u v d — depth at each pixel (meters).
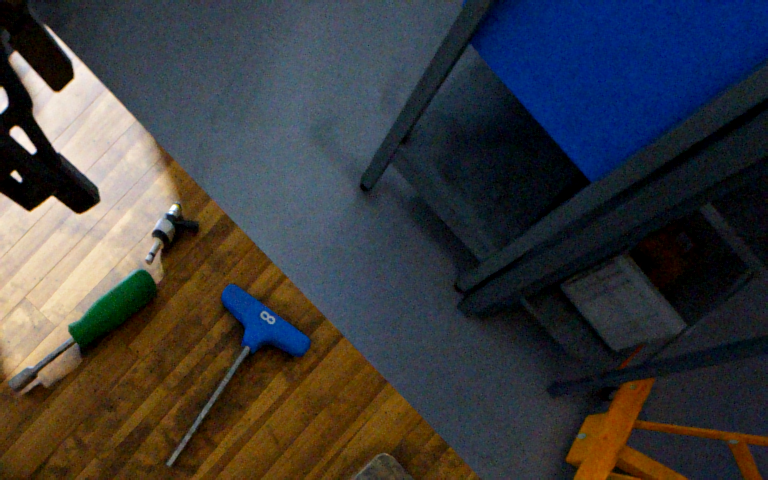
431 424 1.260
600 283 1.012
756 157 0.613
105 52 1.172
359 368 0.372
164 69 1.183
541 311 1.101
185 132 1.192
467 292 1.252
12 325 0.355
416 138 1.037
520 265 1.026
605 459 1.180
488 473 1.275
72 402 0.360
